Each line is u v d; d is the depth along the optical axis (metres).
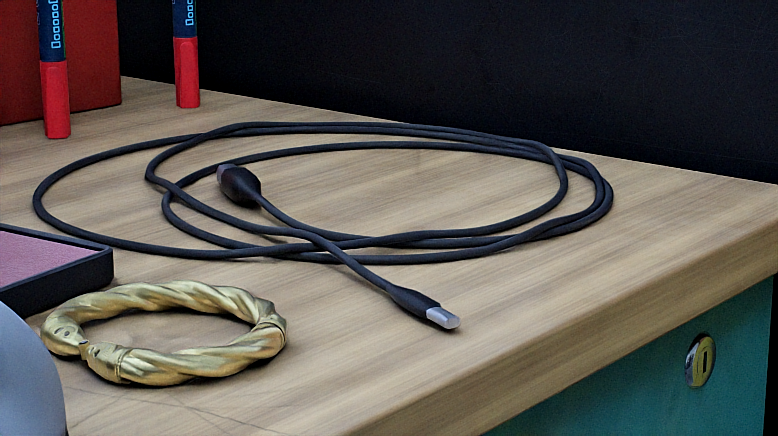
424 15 0.827
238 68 0.925
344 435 0.430
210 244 0.605
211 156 0.749
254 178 0.657
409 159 0.740
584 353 0.528
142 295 0.523
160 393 0.457
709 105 0.730
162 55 0.965
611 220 0.635
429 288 0.551
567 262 0.580
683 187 0.687
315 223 0.633
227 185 0.663
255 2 0.904
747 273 0.621
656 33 0.740
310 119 0.830
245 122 0.790
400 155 0.749
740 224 0.629
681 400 0.640
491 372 0.484
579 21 0.766
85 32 0.842
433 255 0.579
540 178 0.704
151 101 0.879
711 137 0.733
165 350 0.492
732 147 0.727
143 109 0.858
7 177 0.710
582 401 0.575
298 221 0.620
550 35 0.778
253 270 0.573
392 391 0.458
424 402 0.458
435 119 0.837
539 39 0.783
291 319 0.520
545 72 0.785
